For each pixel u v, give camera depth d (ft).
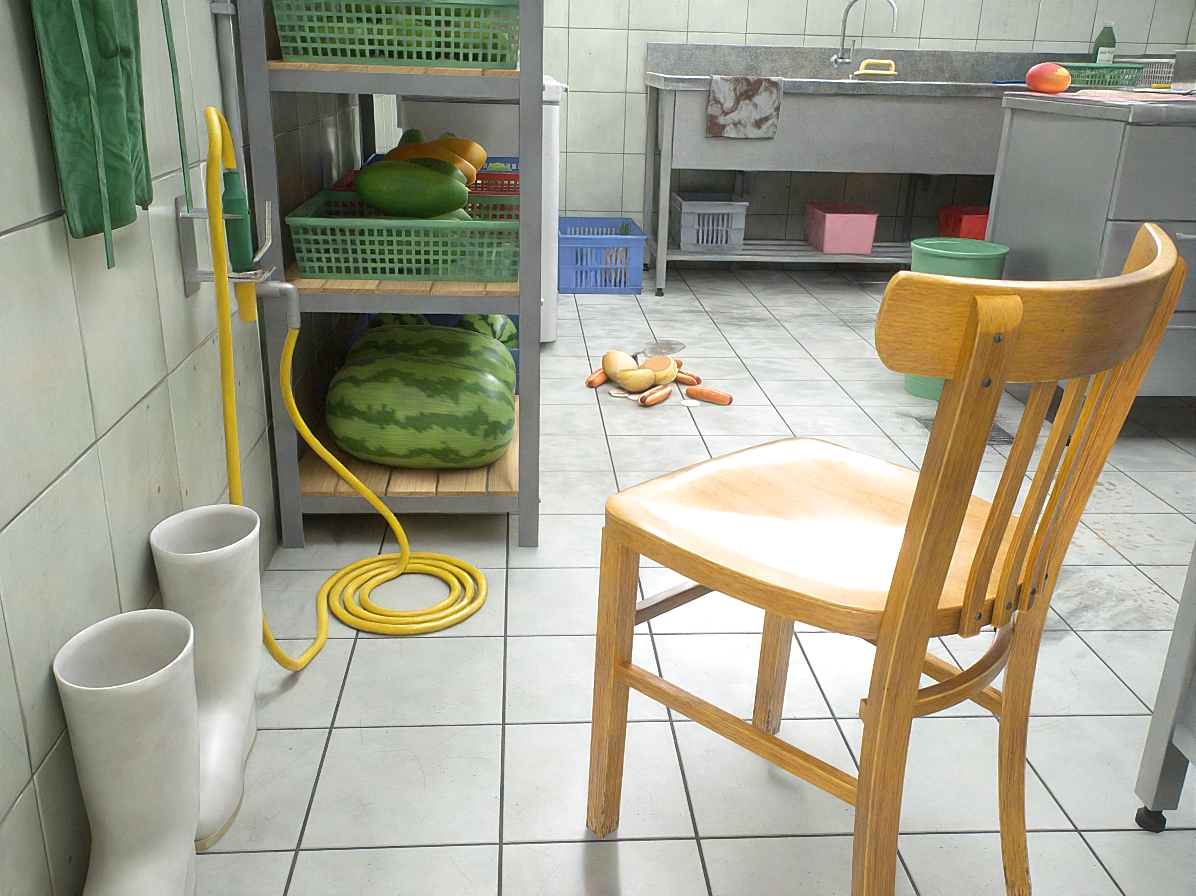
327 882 4.161
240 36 5.789
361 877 4.190
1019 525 3.211
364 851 4.323
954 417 2.763
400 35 6.164
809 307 13.868
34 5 3.308
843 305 14.032
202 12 5.242
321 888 4.131
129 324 4.247
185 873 3.783
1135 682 5.681
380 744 4.977
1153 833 4.579
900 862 4.356
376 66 5.907
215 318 5.448
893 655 3.165
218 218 4.542
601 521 7.390
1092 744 5.153
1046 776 4.911
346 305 6.346
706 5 14.829
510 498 6.857
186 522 4.691
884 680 3.218
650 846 4.394
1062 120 9.206
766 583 3.374
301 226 6.378
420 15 6.372
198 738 3.823
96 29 3.526
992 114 13.679
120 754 3.503
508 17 7.162
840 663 5.756
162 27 4.656
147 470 4.455
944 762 4.980
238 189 4.858
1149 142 8.200
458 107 10.448
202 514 4.733
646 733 5.114
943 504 2.904
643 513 3.819
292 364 7.298
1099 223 8.535
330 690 5.377
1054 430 3.064
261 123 5.949
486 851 4.340
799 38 15.069
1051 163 9.385
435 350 7.706
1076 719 5.342
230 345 4.730
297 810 4.540
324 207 7.445
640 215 15.768
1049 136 9.425
